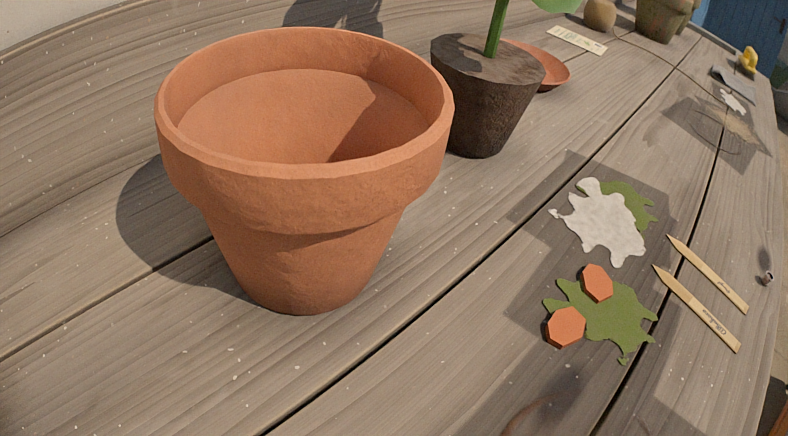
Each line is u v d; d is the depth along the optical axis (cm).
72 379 24.0
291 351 29.1
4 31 24.7
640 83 72.5
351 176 19.8
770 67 287.1
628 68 77.2
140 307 29.6
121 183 38.9
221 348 28.4
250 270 26.9
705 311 34.0
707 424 25.5
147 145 40.8
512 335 31.7
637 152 53.4
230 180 19.5
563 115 57.5
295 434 24.7
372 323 31.5
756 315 34.0
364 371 28.6
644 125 59.8
